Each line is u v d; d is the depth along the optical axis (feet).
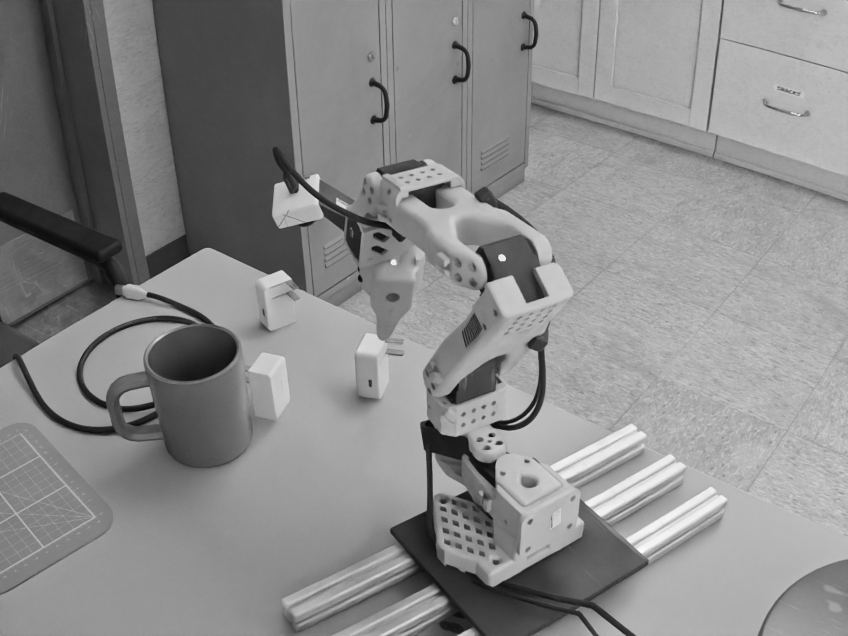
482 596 2.186
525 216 8.702
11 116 6.620
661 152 9.813
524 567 2.240
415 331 7.287
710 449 6.215
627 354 7.052
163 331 3.173
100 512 2.488
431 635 2.197
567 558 2.278
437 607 2.188
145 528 2.457
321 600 2.198
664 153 9.795
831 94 8.346
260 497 2.560
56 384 2.939
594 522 2.373
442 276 7.899
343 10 6.352
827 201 9.010
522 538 2.116
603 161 9.623
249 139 6.706
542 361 2.109
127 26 6.593
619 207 8.849
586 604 2.112
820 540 2.411
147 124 7.083
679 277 7.892
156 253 7.613
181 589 2.294
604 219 8.665
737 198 9.023
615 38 9.491
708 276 7.906
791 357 7.008
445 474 2.638
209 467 2.642
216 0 6.237
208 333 2.679
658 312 7.485
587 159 9.656
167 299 3.282
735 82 8.896
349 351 3.087
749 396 6.649
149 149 7.188
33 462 2.637
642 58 9.422
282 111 6.354
